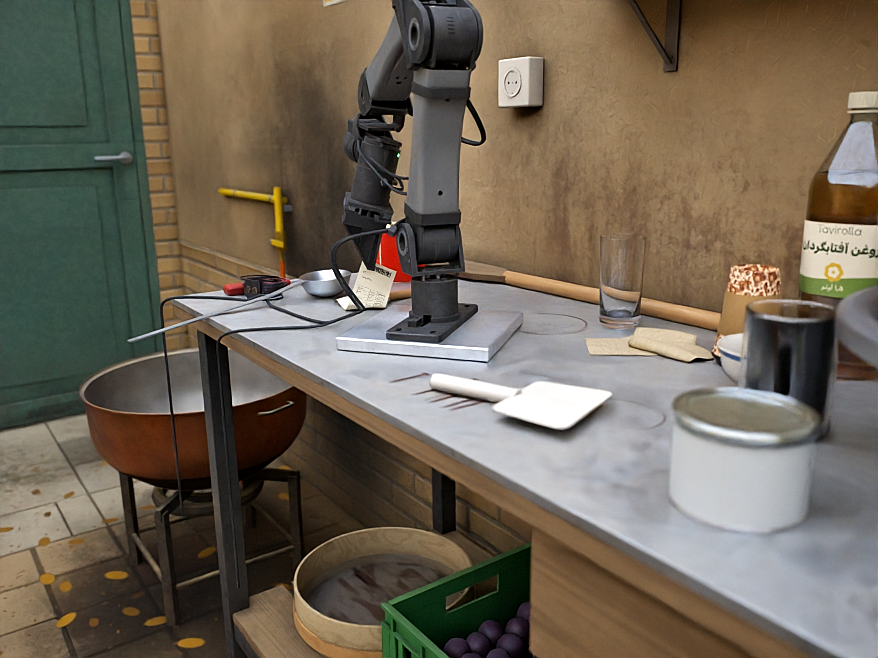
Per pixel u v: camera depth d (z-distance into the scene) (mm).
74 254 3062
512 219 1509
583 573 607
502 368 925
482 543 1766
